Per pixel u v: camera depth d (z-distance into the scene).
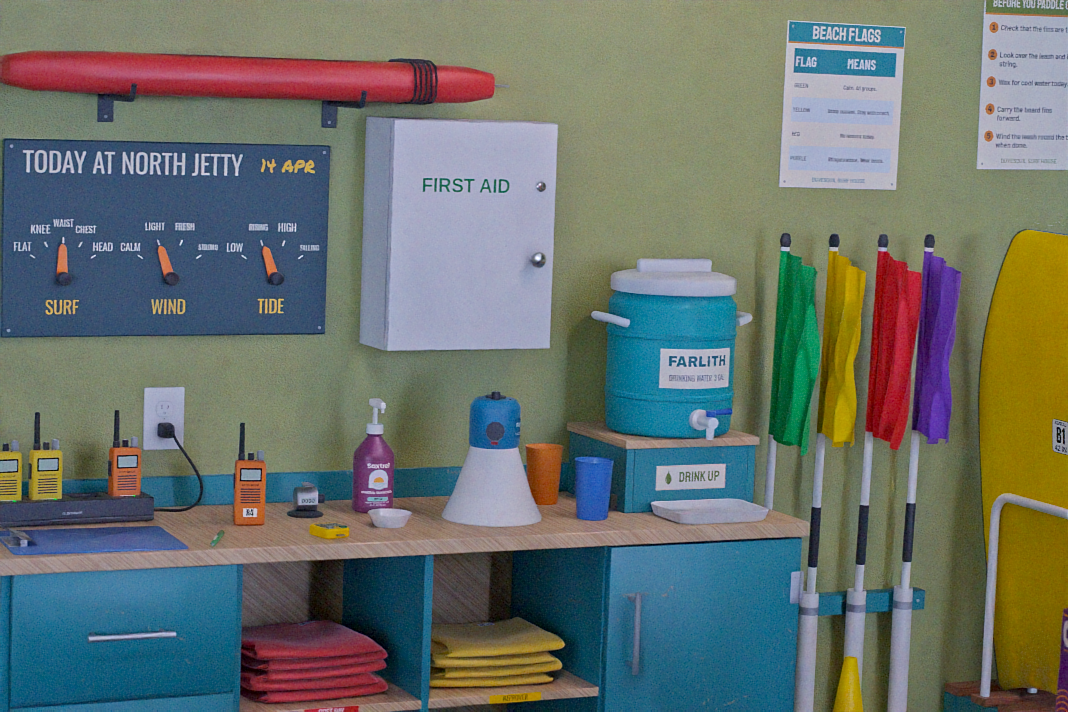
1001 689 6.078
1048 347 5.698
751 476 5.473
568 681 5.240
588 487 5.245
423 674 5.037
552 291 5.558
